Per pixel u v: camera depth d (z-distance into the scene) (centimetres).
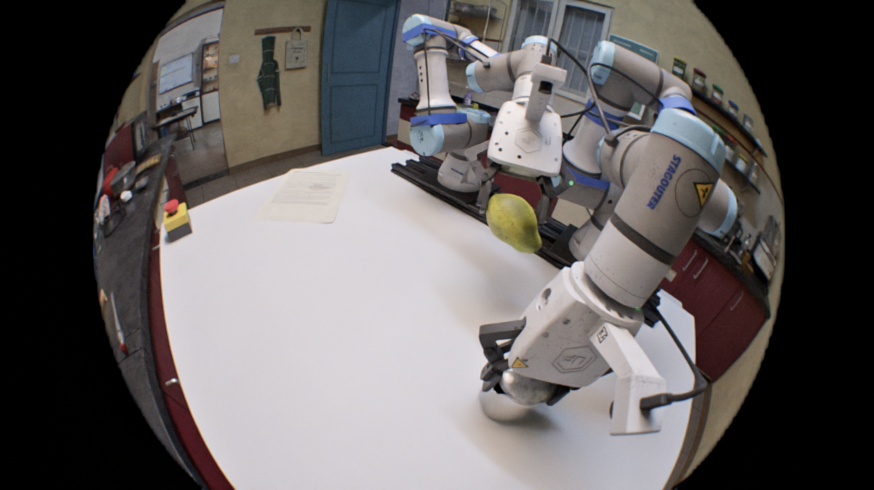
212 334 29.2
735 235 98.0
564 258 52.7
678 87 23.6
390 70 296.8
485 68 38.8
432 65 48.6
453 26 48.5
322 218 56.9
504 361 23.1
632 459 21.7
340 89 262.4
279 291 39.1
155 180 59.6
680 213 12.0
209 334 29.0
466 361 35.4
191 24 226.5
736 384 59.8
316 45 229.6
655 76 24.6
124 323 20.4
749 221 92.5
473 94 227.5
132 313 23.5
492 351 23.2
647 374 11.0
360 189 69.9
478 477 22.2
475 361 35.5
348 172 77.3
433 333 38.5
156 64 287.3
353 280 44.3
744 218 96.5
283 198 61.0
